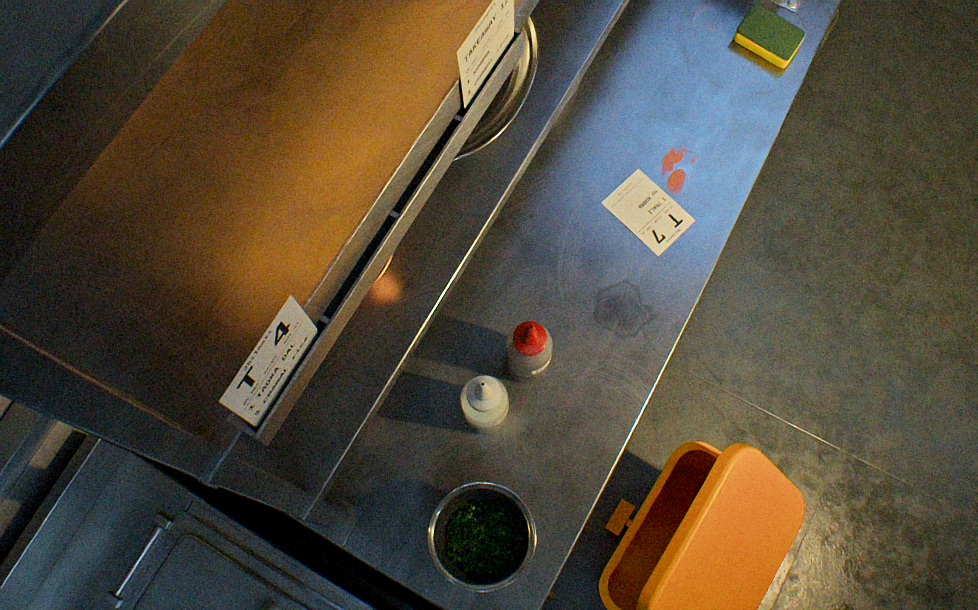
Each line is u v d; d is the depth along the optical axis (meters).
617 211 1.365
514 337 1.137
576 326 1.288
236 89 0.745
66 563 1.118
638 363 1.268
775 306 2.196
